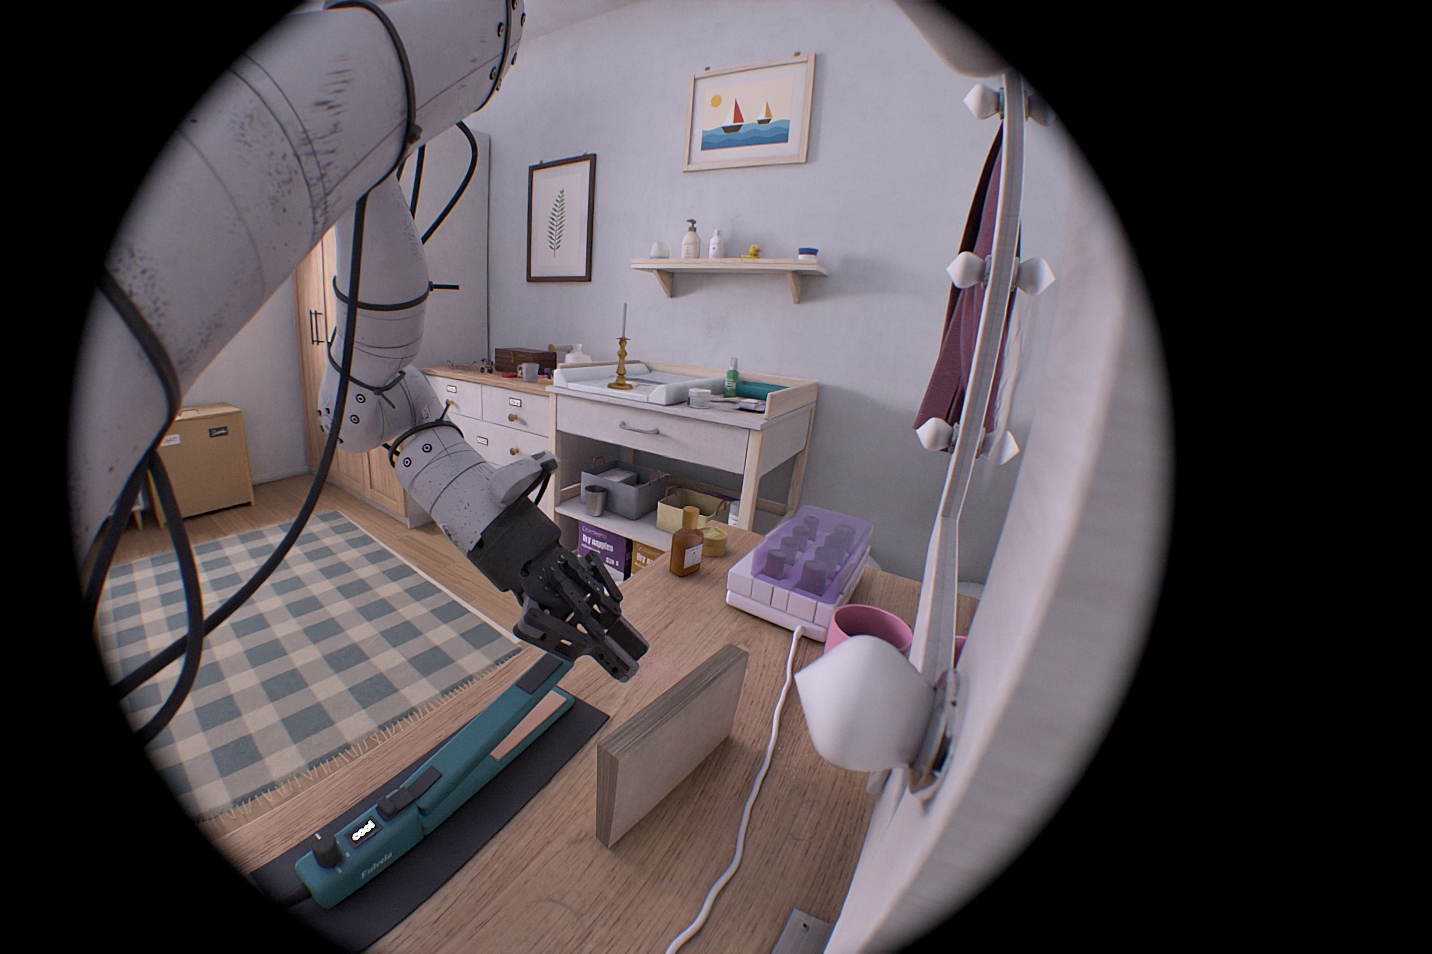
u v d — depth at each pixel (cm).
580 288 230.2
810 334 174.1
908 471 163.8
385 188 30.9
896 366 159.5
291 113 12.7
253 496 268.6
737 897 32.3
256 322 281.8
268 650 155.3
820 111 154.7
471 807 38.1
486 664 161.4
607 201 211.8
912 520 165.9
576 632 38.0
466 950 27.3
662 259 184.0
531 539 40.0
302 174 13.6
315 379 290.5
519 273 251.2
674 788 41.7
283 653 155.1
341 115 14.7
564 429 173.6
